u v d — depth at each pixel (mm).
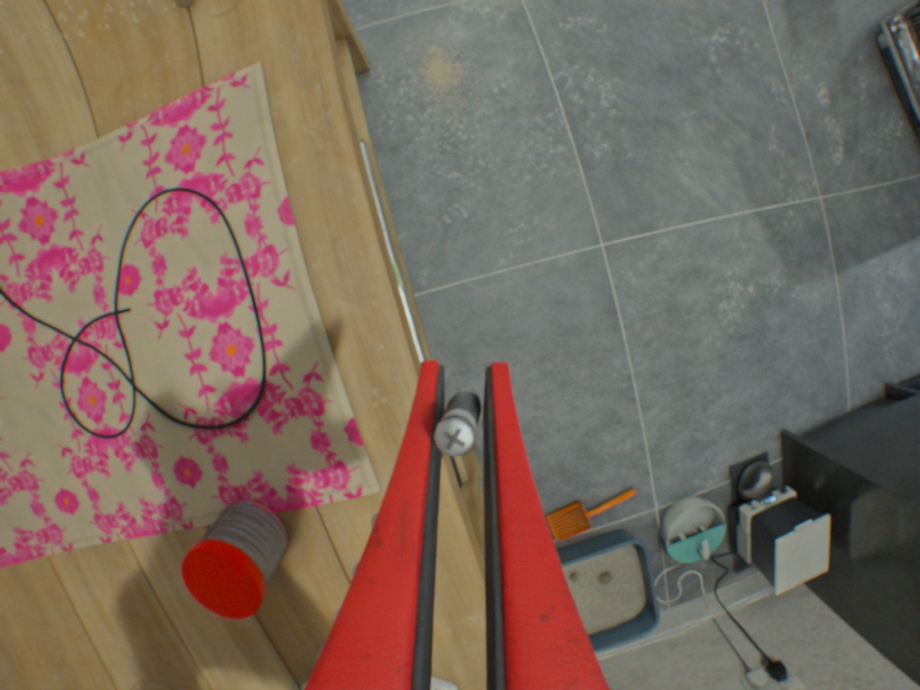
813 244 1304
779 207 1285
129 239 389
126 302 398
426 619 59
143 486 427
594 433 1370
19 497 426
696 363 1348
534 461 1377
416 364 427
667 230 1290
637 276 1307
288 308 404
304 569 444
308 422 419
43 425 414
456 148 1245
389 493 74
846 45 1205
